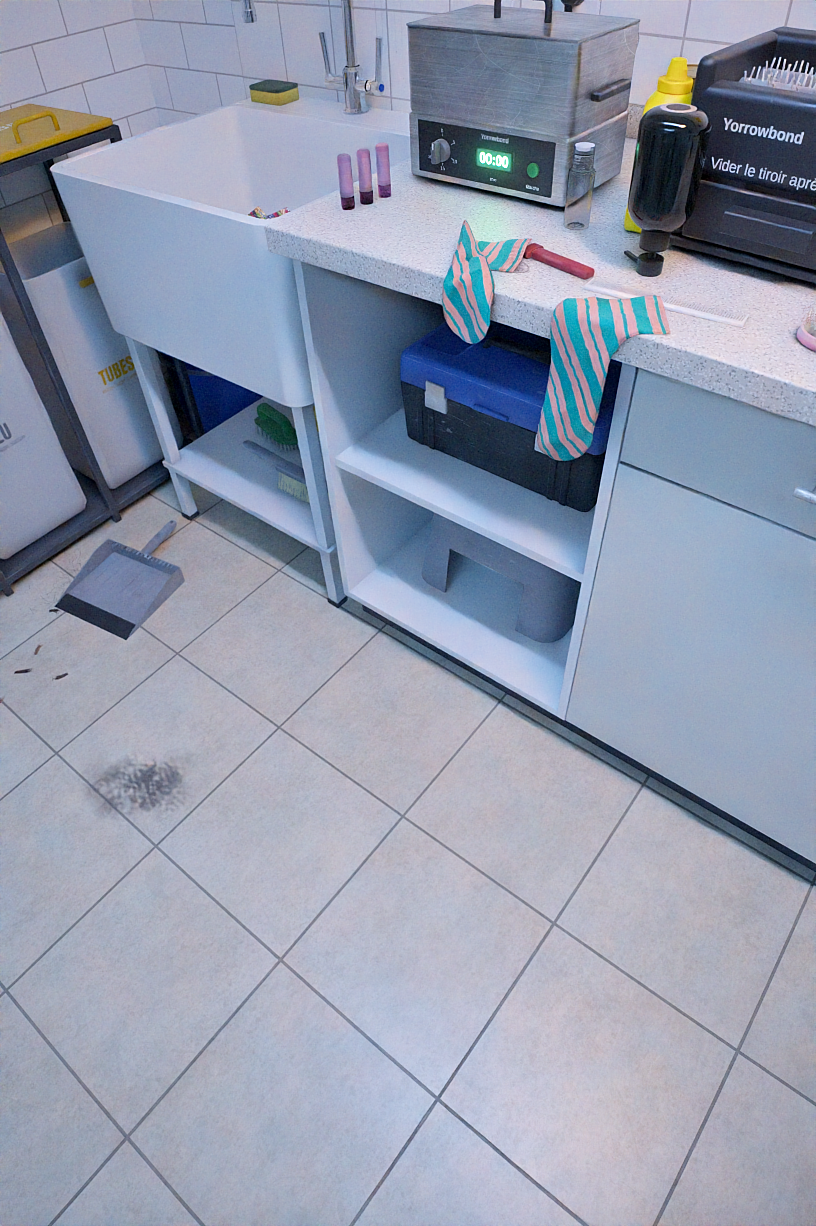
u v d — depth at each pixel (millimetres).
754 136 768
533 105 931
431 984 1184
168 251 1255
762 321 780
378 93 1410
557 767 1439
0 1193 1008
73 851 1362
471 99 978
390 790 1422
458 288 871
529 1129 1042
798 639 934
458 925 1245
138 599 1789
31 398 1690
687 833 1335
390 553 1687
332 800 1413
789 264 829
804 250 778
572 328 808
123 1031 1152
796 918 1223
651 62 1141
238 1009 1169
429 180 1115
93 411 1838
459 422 1273
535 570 1403
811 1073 1068
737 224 808
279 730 1525
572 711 1357
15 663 1676
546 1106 1061
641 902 1256
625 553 1035
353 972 1201
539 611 1454
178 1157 1035
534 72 904
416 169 1100
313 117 1463
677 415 850
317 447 1435
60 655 1686
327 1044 1130
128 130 1878
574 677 1299
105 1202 999
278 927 1255
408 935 1238
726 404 802
